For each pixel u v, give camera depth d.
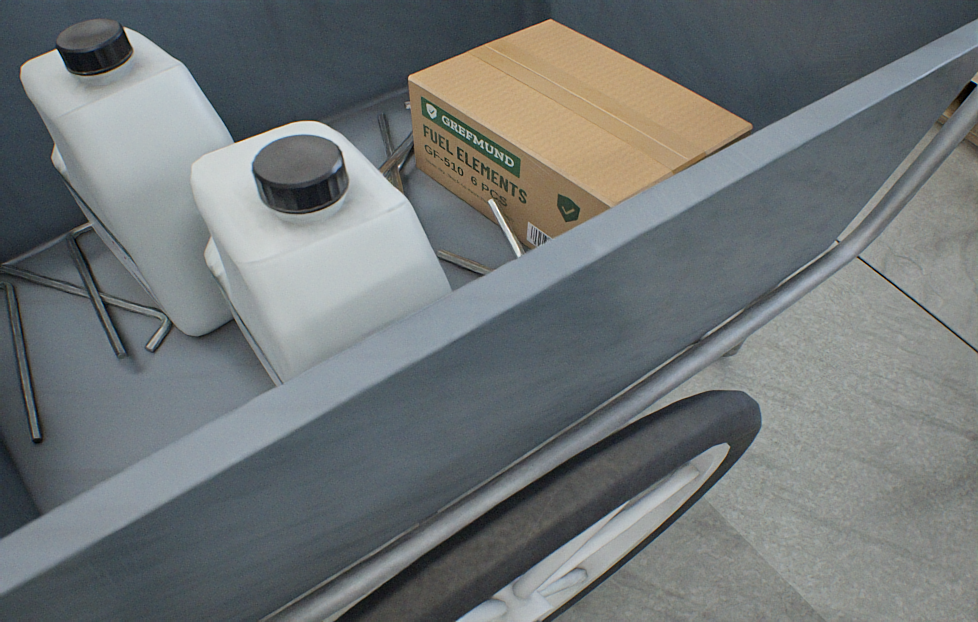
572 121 0.615
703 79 0.733
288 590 0.460
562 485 0.354
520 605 0.524
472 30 0.847
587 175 0.573
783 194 0.418
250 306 0.401
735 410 0.444
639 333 0.472
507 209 0.675
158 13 0.606
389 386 0.280
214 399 0.588
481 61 0.670
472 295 0.260
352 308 0.378
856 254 0.719
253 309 0.396
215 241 0.401
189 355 0.614
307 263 0.359
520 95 0.637
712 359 0.639
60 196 0.668
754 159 0.309
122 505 0.209
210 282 0.577
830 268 0.701
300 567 0.428
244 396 0.591
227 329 0.632
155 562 0.277
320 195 0.347
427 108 0.664
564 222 0.618
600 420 0.593
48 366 0.604
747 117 0.717
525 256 0.272
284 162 0.346
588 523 0.351
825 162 0.422
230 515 0.287
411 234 0.382
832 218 0.587
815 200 0.488
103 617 0.291
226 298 0.521
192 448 0.221
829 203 0.528
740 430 0.453
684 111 0.629
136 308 0.635
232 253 0.369
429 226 0.710
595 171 0.576
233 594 0.387
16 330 0.617
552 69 0.663
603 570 0.720
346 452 0.311
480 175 0.672
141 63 0.456
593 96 0.638
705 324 0.600
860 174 0.518
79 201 0.597
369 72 0.801
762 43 0.654
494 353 0.325
